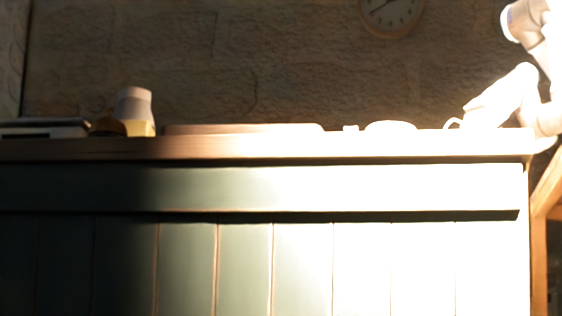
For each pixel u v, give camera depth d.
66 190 1.677
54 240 1.676
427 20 4.108
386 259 1.597
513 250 1.575
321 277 1.604
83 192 1.672
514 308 1.553
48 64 4.292
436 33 4.095
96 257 1.659
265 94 4.128
